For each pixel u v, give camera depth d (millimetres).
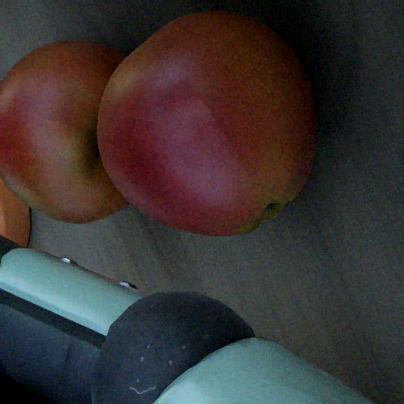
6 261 109
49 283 105
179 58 273
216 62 271
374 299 329
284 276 364
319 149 318
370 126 295
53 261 109
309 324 365
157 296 100
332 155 314
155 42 282
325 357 366
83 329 100
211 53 272
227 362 91
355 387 360
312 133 289
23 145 343
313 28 296
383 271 319
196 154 273
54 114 338
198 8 334
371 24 277
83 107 339
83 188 351
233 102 269
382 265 318
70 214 360
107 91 290
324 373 92
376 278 324
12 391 119
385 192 302
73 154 341
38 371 104
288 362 91
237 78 270
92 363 99
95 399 99
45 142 340
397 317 324
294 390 87
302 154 283
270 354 92
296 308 367
